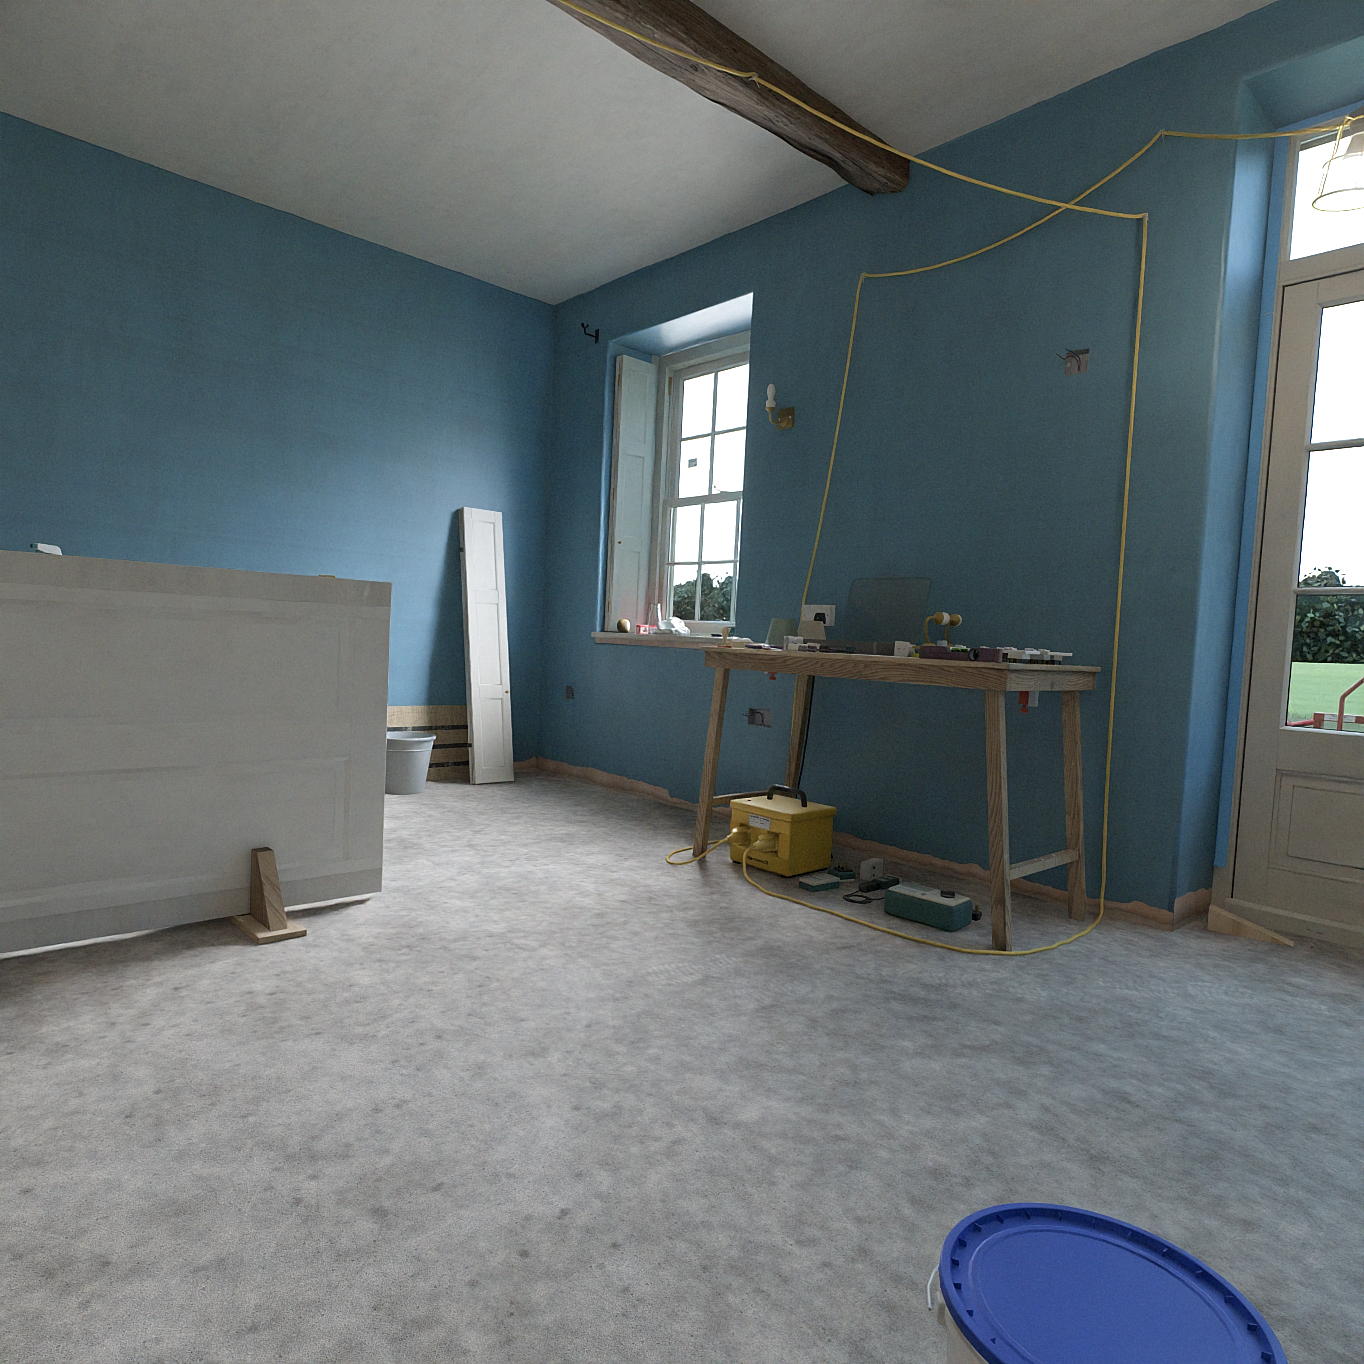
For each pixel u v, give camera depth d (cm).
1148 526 278.4
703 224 403.5
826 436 370.8
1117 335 285.3
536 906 267.6
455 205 397.2
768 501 394.4
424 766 438.6
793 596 383.8
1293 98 268.0
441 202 395.1
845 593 363.6
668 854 340.0
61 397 360.5
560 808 418.8
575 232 417.9
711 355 471.9
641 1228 124.4
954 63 285.1
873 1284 115.8
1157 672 276.5
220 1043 172.3
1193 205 269.1
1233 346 272.1
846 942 248.9
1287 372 282.2
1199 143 268.0
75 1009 183.9
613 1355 102.3
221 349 398.6
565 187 376.3
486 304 484.8
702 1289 113.4
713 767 332.3
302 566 429.2
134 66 308.1
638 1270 116.2
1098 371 289.6
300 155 361.3
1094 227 290.6
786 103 294.5
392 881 286.4
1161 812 275.6
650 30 260.0
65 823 212.7
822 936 253.0
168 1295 108.1
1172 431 273.4
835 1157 144.0
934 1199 134.3
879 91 301.2
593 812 413.2
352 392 439.3
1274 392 284.3
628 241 424.7
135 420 378.3
